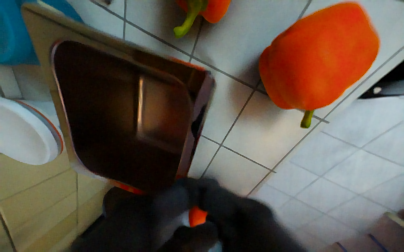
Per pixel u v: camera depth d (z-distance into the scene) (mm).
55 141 193
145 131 235
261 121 187
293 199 1237
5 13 122
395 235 1171
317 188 1138
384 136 893
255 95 175
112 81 157
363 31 90
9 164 313
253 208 53
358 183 1052
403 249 1209
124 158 190
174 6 155
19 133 188
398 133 875
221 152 223
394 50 138
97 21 179
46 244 543
